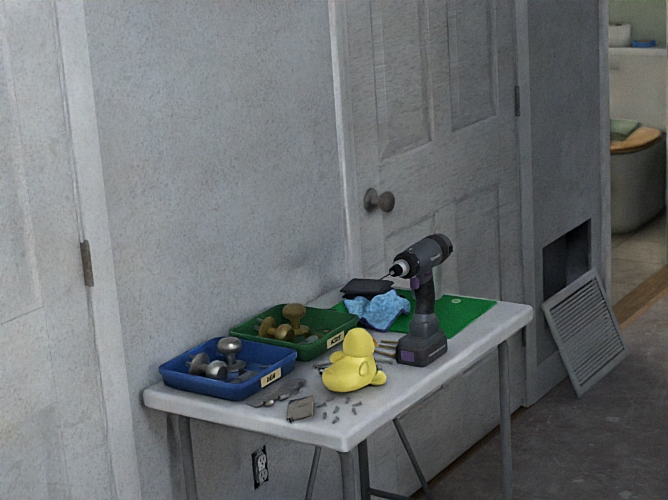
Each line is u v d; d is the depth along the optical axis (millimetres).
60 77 2563
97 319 2702
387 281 3295
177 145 2864
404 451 3820
